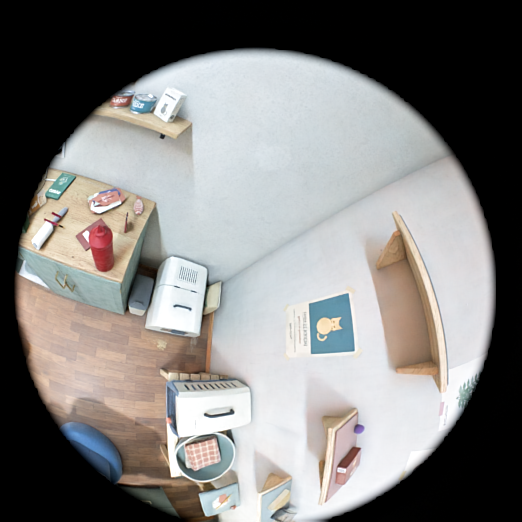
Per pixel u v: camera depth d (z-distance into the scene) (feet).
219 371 3.991
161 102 0.822
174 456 2.008
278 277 3.252
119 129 1.045
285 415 2.208
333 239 2.461
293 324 2.661
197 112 1.143
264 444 2.261
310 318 2.442
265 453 2.163
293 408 2.155
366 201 2.085
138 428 2.729
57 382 1.757
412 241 1.010
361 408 1.458
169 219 2.670
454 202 0.962
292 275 2.976
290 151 1.635
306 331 2.431
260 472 2.037
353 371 1.713
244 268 4.287
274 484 1.442
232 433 2.946
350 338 1.878
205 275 4.092
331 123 1.216
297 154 1.663
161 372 3.548
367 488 0.794
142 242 2.953
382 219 1.846
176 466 2.021
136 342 3.550
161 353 3.888
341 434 1.116
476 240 0.743
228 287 4.766
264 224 2.866
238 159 1.760
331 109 1.055
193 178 1.978
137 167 1.647
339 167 1.743
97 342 2.873
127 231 1.872
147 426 2.900
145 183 1.921
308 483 1.383
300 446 1.799
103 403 2.435
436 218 1.210
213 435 2.732
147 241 3.179
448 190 1.010
